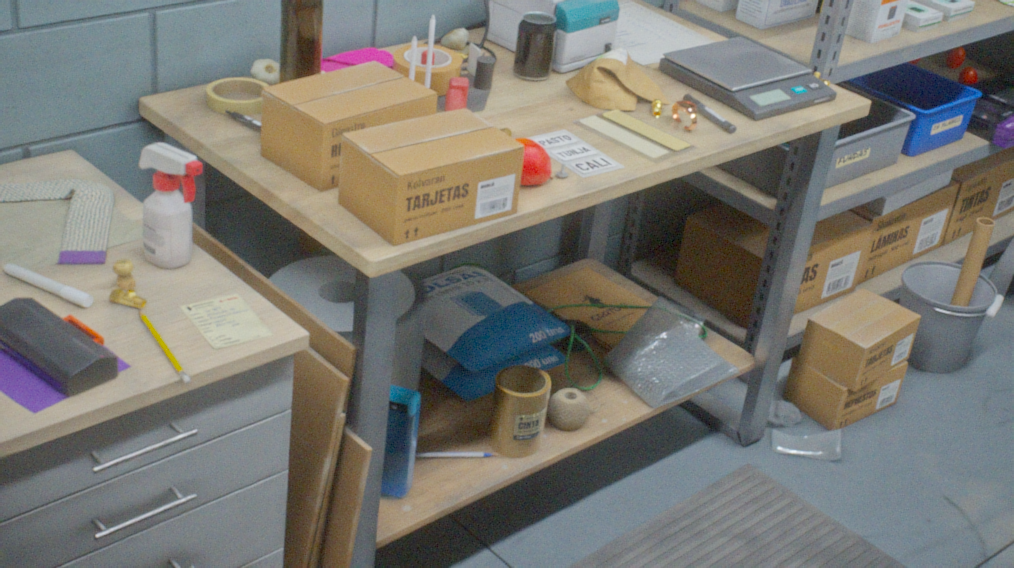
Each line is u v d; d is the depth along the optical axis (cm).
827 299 329.0
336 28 245.6
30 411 165.0
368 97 207.6
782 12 293.0
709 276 320.0
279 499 197.5
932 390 319.2
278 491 196.6
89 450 171.0
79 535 176.3
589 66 241.0
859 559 267.0
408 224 192.4
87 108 220.9
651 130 233.9
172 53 226.3
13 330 172.6
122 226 202.8
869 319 299.6
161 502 182.8
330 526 216.5
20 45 209.1
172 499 183.9
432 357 265.9
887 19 290.4
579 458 284.2
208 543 192.1
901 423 306.8
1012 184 373.2
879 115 321.3
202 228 237.4
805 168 261.1
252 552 198.9
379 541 228.3
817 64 275.5
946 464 295.9
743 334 313.5
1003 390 322.4
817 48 274.5
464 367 262.5
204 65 231.3
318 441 208.4
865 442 299.3
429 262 289.3
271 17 235.6
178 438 174.8
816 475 287.8
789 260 270.0
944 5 305.8
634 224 325.6
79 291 184.2
